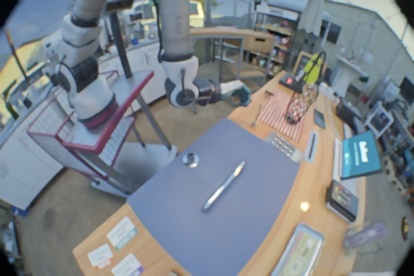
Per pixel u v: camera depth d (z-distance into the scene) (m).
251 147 0.306
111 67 0.979
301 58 1.712
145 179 0.947
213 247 0.173
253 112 0.537
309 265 0.171
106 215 0.837
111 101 0.361
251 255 0.160
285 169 0.266
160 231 0.187
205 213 0.212
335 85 1.559
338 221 0.231
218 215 0.210
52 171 0.822
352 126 0.474
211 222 0.202
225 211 0.214
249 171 0.266
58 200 0.793
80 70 0.219
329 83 3.046
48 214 0.644
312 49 3.447
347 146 0.362
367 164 0.225
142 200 0.221
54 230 0.566
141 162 1.042
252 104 0.574
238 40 1.157
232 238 0.183
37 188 0.645
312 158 0.387
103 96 0.324
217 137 0.324
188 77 0.238
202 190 0.240
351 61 1.061
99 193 0.956
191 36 0.919
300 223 0.246
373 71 1.895
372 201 0.731
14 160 0.355
